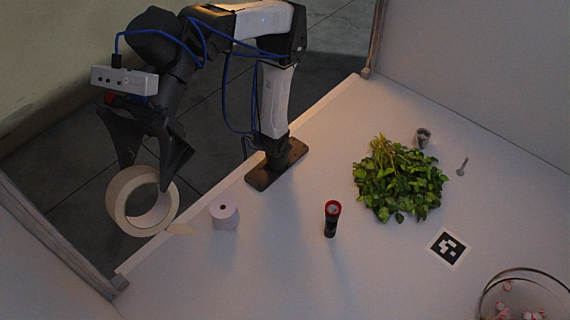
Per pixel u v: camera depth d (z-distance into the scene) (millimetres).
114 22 2301
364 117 1179
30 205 547
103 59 2379
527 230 924
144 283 859
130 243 1817
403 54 1191
